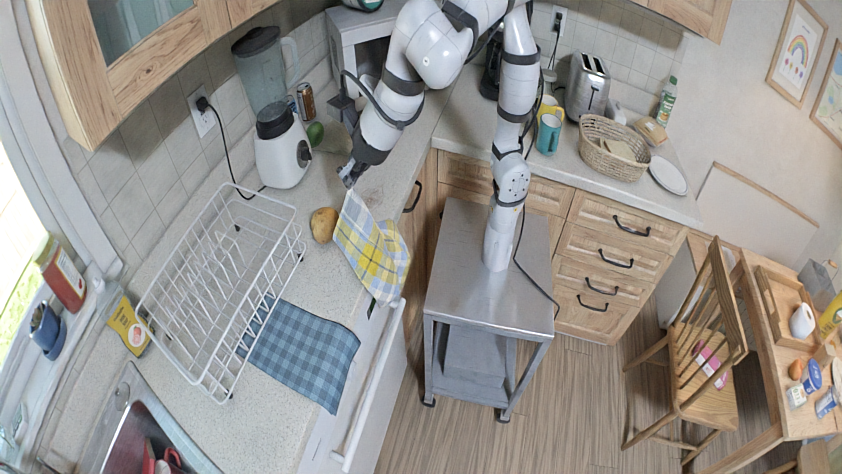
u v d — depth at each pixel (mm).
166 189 646
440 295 907
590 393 1407
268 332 620
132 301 548
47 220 332
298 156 884
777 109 897
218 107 788
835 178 776
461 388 1245
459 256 994
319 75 1270
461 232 1055
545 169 996
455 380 1266
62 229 377
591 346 1568
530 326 845
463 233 1052
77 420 336
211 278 697
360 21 1027
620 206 996
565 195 1058
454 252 1003
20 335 232
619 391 1396
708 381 742
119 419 421
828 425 390
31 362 255
